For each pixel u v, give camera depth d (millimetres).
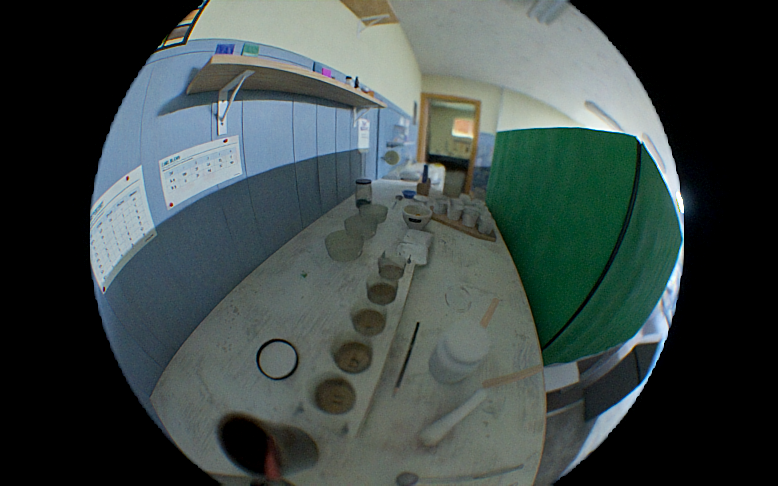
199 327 231
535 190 505
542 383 178
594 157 186
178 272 198
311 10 226
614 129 705
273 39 215
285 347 265
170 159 140
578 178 259
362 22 493
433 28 895
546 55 584
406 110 1804
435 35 1027
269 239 487
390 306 330
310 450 97
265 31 171
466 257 539
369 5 336
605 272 165
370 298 383
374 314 347
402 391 220
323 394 198
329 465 93
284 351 257
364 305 329
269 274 428
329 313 350
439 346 230
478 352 192
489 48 989
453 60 1570
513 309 355
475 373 237
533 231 501
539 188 473
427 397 209
